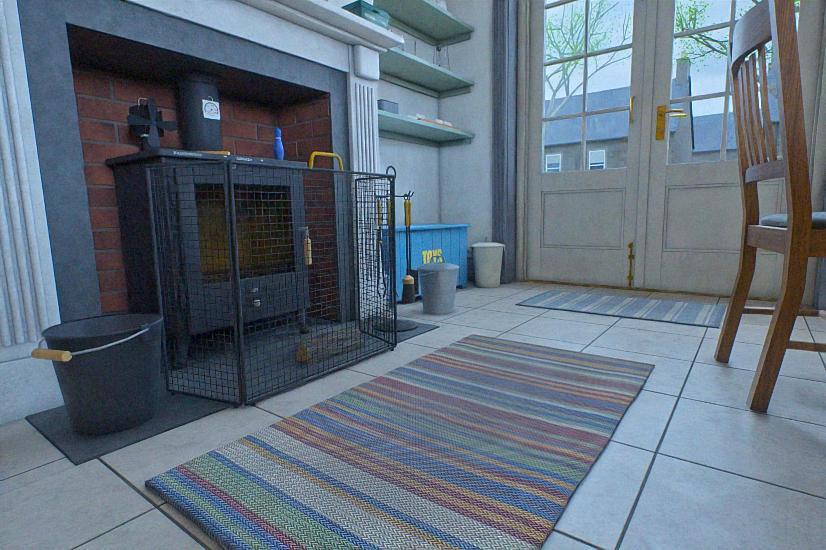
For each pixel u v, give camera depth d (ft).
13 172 3.542
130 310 5.329
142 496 2.621
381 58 8.039
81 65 4.876
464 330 6.138
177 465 2.933
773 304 7.389
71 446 3.173
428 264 7.162
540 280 10.282
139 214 4.824
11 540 2.275
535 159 9.891
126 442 3.215
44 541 2.264
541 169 9.841
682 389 4.016
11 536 2.304
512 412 3.576
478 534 2.222
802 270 3.299
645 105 8.454
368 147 6.692
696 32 7.901
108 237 5.205
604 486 2.625
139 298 5.099
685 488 2.591
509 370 4.519
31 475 2.850
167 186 4.460
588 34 8.986
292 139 6.745
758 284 7.803
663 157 8.419
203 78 5.225
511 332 5.995
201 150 5.315
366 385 4.157
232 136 6.343
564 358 4.832
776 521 2.306
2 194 3.491
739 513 2.371
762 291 7.781
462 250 9.345
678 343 5.367
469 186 10.267
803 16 7.037
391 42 6.396
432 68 8.651
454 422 3.425
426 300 7.182
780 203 7.498
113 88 5.150
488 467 2.813
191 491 2.605
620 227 9.066
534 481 2.642
